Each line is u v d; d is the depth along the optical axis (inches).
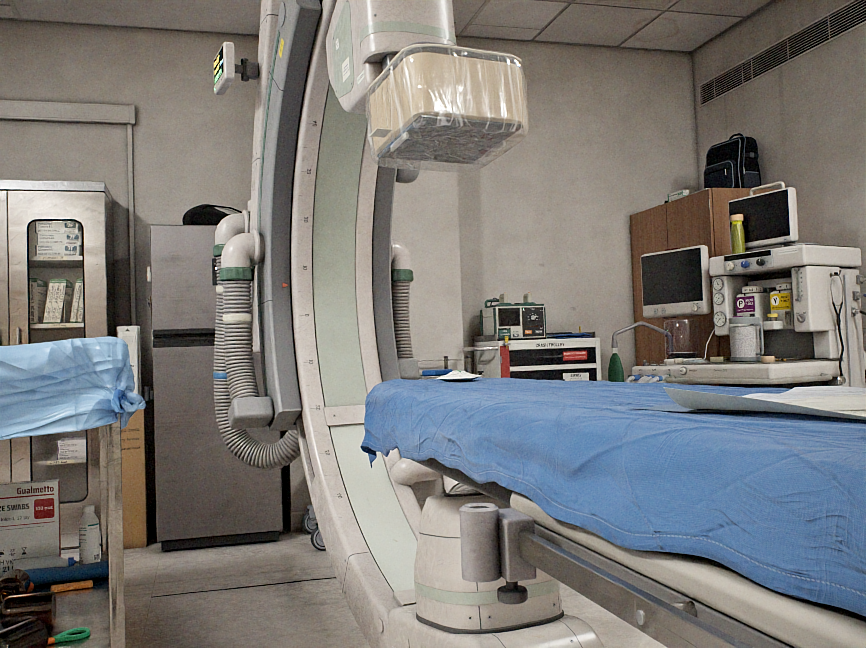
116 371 70.09
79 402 68.97
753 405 29.41
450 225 192.78
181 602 130.26
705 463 23.34
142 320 188.86
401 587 82.95
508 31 201.84
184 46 194.33
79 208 169.37
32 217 166.96
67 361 69.14
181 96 193.59
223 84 106.04
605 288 211.10
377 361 105.98
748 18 198.34
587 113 212.22
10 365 67.54
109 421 69.61
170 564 154.98
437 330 190.69
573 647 63.69
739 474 21.74
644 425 28.19
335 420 99.81
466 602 64.98
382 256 109.24
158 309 165.48
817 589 18.49
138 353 174.80
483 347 182.45
